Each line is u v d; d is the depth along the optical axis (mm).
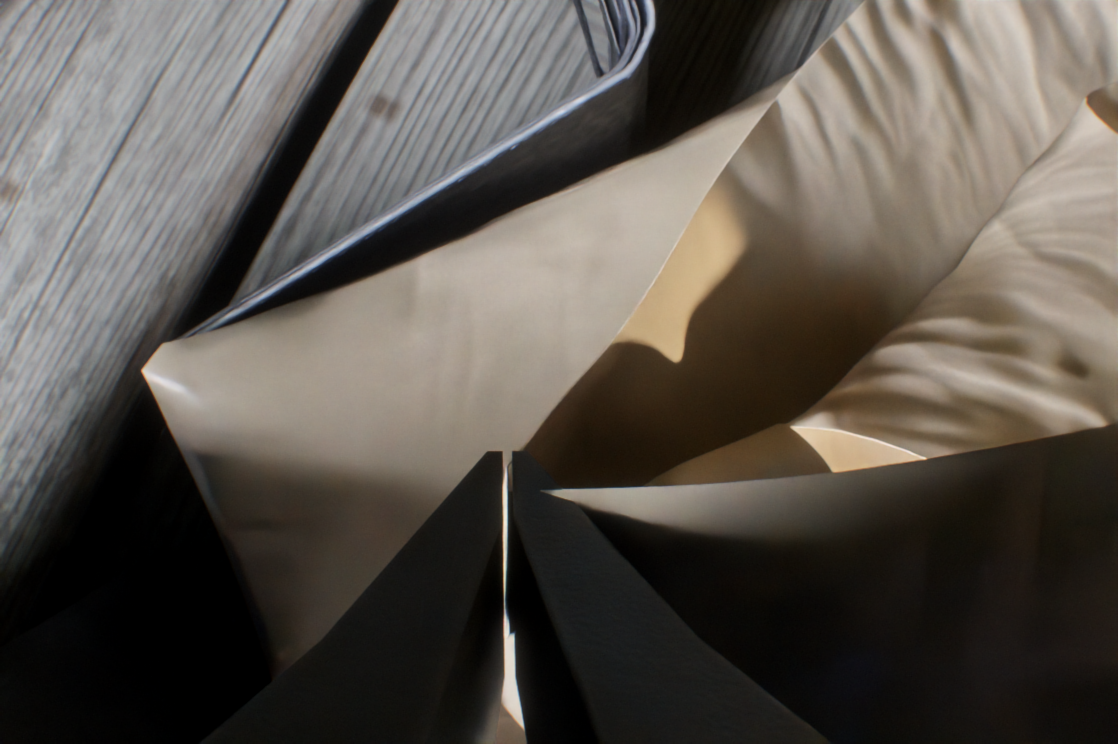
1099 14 245
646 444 197
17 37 326
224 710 266
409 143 319
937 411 189
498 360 232
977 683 107
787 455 168
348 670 85
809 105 203
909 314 213
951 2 226
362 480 222
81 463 306
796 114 200
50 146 320
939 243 233
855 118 212
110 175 319
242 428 212
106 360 310
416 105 321
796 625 107
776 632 107
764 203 199
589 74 322
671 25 324
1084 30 243
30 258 315
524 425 236
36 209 317
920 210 228
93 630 257
